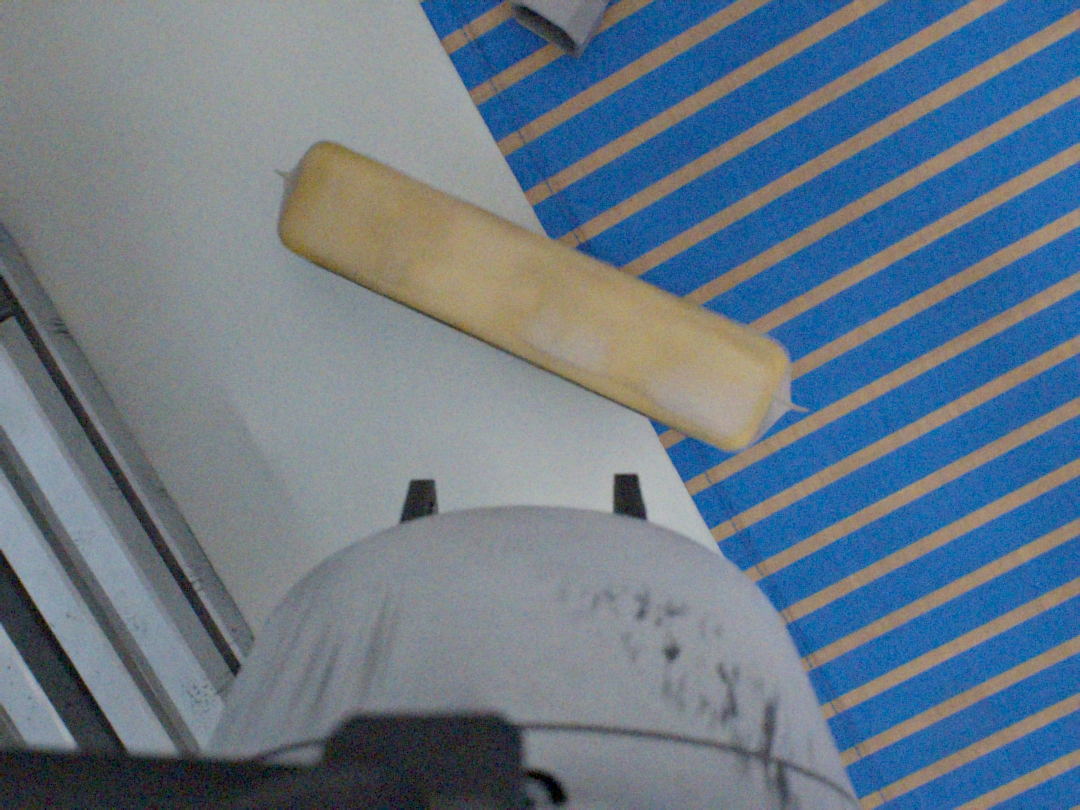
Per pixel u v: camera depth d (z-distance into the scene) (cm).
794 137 26.9
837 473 28.1
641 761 6.2
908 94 26.6
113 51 27.6
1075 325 27.2
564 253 16.3
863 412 27.8
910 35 26.4
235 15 27.3
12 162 28.1
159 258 28.3
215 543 29.3
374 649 7.5
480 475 28.7
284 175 17.0
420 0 26.9
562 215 27.5
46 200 28.2
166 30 27.4
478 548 8.6
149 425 28.9
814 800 6.6
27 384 24.9
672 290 27.6
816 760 7.2
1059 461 27.7
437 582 8.2
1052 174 26.7
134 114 27.8
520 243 16.2
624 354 16.0
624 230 27.4
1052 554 28.1
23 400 24.8
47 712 25.9
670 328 15.9
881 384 27.7
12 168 28.1
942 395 27.7
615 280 16.2
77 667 25.7
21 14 27.5
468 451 28.6
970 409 27.7
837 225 27.2
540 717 6.5
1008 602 28.3
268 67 27.4
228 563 29.4
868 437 27.9
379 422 28.6
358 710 6.9
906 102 26.7
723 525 28.4
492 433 28.5
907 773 29.2
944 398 27.7
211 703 25.7
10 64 27.7
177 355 28.6
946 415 27.7
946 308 27.3
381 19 27.1
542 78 27.0
